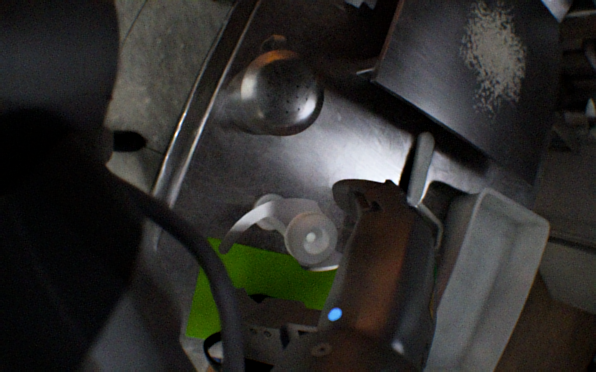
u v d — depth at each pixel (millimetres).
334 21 469
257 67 333
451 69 439
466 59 449
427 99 427
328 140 480
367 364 104
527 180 521
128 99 1160
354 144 494
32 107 54
